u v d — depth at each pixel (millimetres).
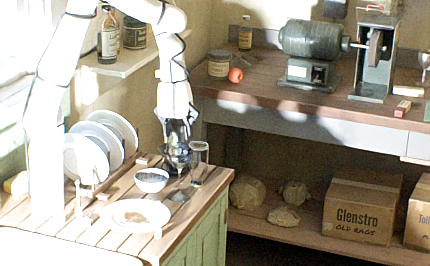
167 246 2274
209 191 2584
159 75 2457
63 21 2158
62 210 2352
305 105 3358
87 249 2251
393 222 3728
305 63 3482
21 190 2506
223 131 4313
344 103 3376
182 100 2387
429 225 3593
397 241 3723
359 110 3310
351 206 3637
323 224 3710
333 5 3800
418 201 3574
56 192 2389
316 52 3451
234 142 4208
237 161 4241
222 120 3569
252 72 3689
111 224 2342
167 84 2390
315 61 3479
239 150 4221
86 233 2320
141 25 2995
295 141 4191
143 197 2537
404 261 3569
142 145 3573
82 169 2510
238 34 4067
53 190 2380
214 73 3570
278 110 3462
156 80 3596
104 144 2551
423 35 3780
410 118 3252
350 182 3799
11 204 2457
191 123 2411
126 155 2698
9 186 2508
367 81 3616
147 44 3101
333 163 4163
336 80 3566
